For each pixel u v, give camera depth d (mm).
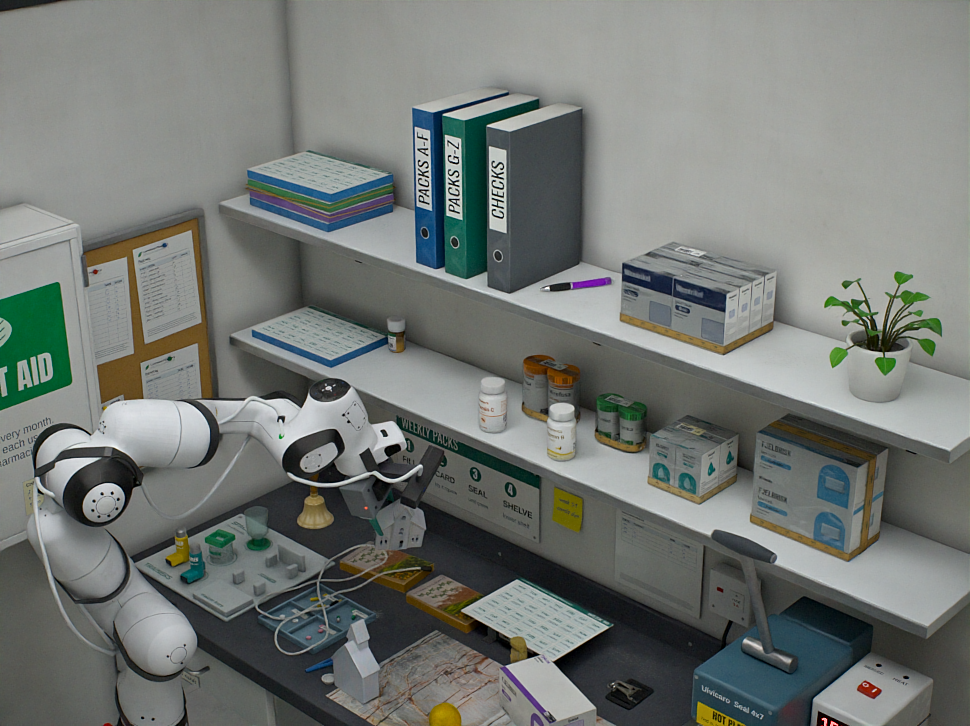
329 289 3539
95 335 3202
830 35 2472
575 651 3114
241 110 3333
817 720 2528
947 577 2527
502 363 3224
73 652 3414
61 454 2495
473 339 3262
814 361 2560
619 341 2655
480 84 3022
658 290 2633
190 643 2643
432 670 3057
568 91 2876
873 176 2498
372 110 3256
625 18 2736
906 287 2519
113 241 3164
